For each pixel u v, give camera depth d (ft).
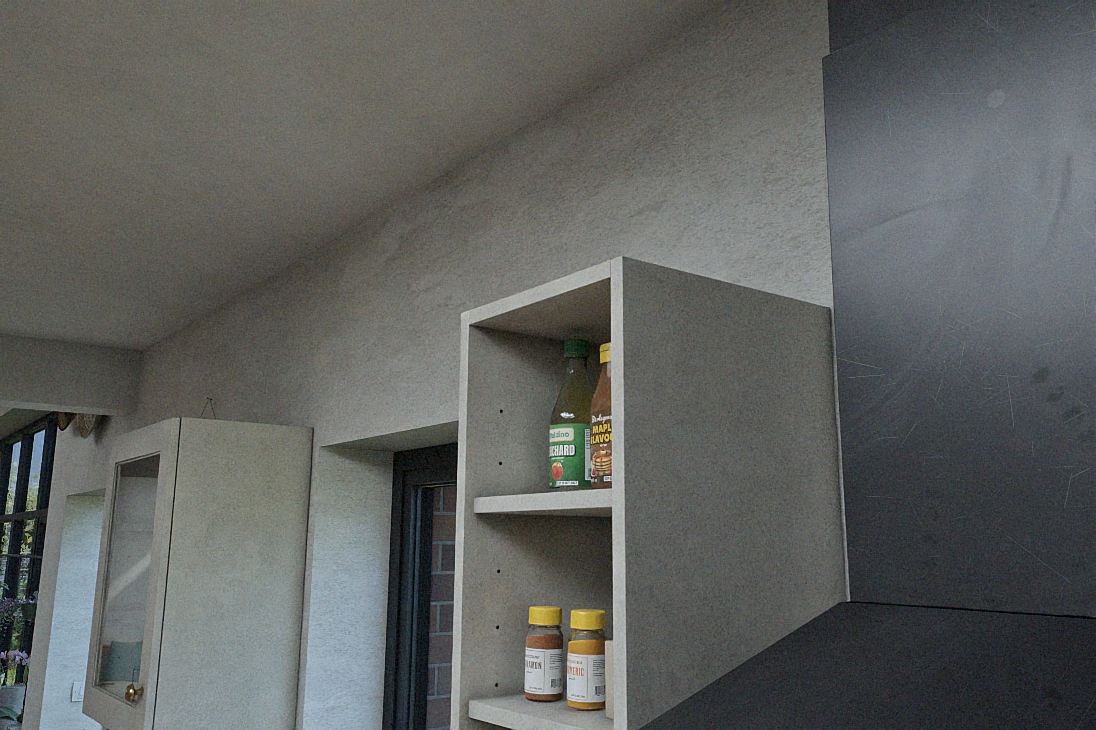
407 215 6.709
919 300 2.495
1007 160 2.352
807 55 3.944
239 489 7.144
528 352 3.917
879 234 2.617
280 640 7.166
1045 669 1.993
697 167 4.388
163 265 8.512
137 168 6.329
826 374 3.604
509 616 3.670
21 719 16.092
